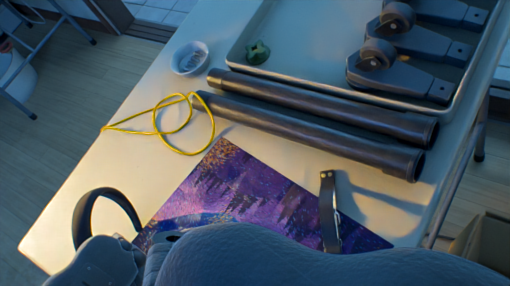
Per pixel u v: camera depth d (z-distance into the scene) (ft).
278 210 2.102
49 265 2.442
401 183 1.952
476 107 2.029
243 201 2.198
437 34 2.150
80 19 7.252
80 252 1.353
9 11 8.180
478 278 0.277
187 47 2.895
